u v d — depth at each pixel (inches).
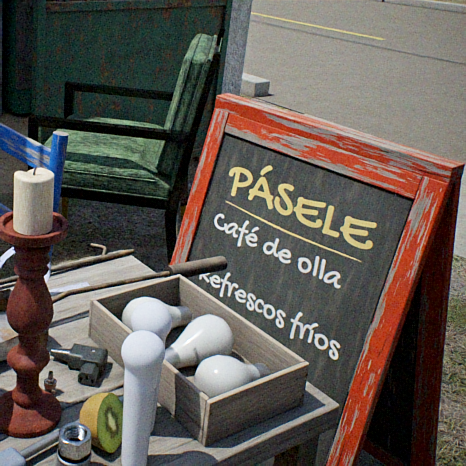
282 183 59.58
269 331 59.71
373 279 53.44
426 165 50.75
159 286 39.46
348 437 54.04
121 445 30.64
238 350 36.84
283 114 59.80
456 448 79.22
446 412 84.82
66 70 130.63
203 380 31.91
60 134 58.37
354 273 54.53
